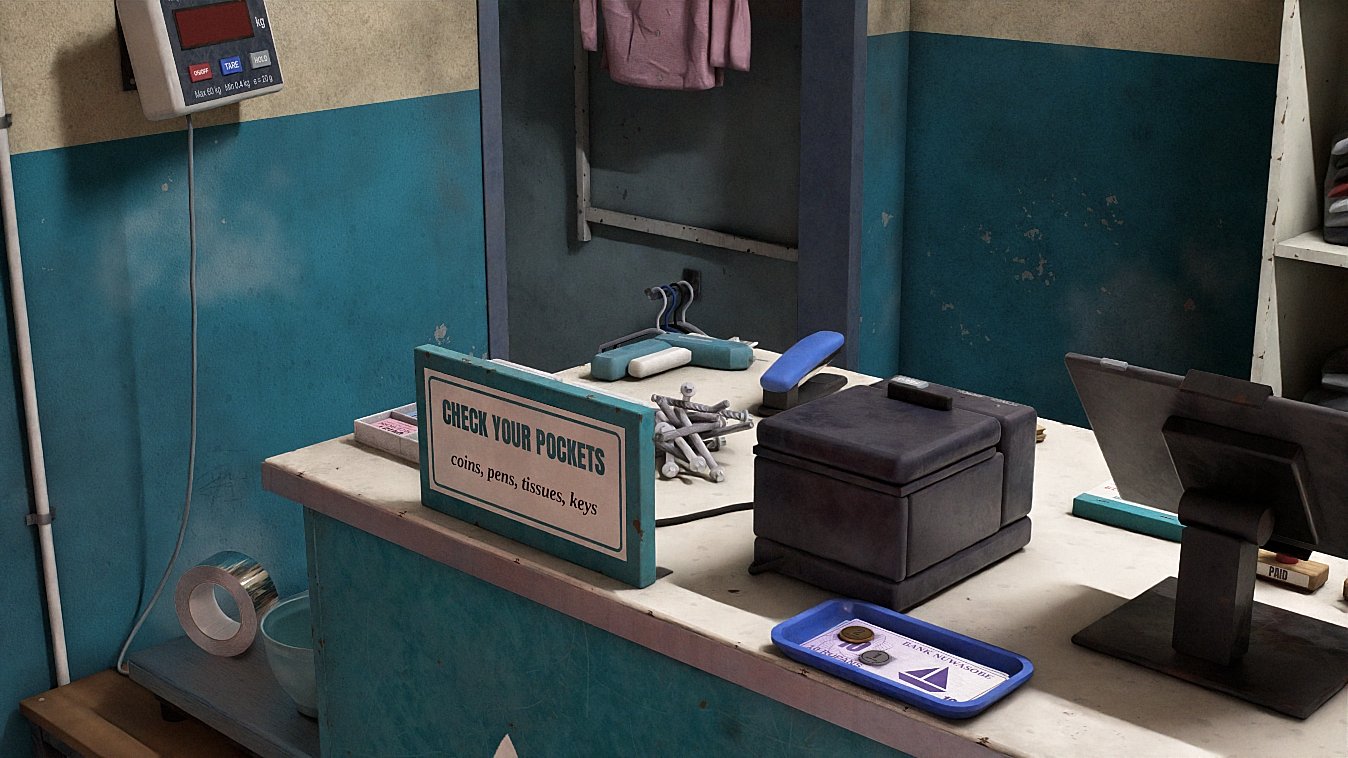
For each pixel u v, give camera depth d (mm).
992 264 3419
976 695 1194
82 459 2291
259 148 2398
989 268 3426
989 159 3371
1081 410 3352
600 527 1399
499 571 1460
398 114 2561
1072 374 1269
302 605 2115
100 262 2255
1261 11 2938
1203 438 1210
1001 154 3350
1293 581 1373
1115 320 3259
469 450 1492
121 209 2262
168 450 2386
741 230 3846
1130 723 1170
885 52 3390
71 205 2209
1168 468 1295
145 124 2263
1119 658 1255
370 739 1721
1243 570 1209
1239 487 1228
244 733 2045
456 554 1496
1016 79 3292
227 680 2141
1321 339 2790
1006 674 1229
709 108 3832
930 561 1343
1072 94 3218
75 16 2162
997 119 3340
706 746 1388
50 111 2163
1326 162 2670
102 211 2243
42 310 2208
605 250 4152
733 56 3593
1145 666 1241
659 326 3957
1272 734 1153
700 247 3940
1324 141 2649
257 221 2419
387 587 1643
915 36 3426
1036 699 1204
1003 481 1405
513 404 1439
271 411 2499
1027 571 1413
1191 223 3111
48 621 2300
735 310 3909
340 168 2504
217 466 2450
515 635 1525
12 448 2214
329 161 2488
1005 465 1401
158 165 2289
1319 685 1199
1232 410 1188
